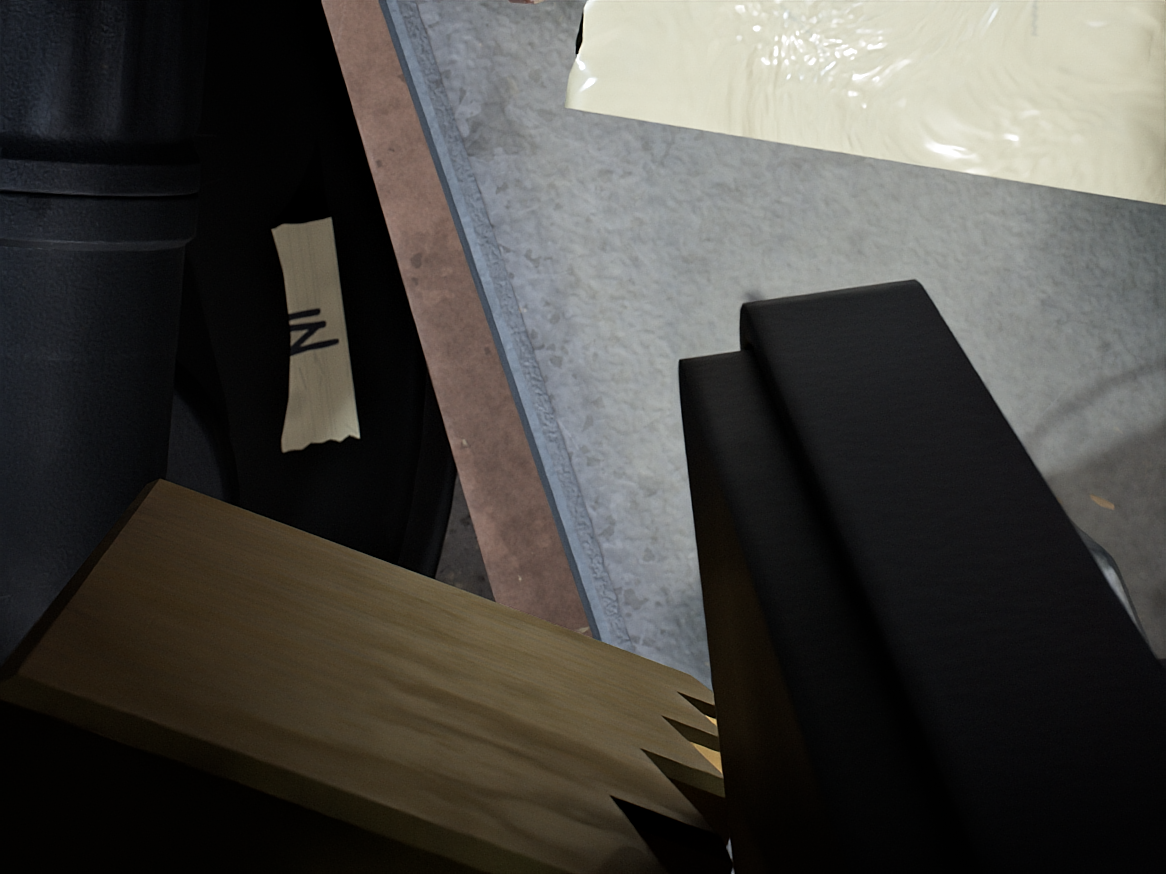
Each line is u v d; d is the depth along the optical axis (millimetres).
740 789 81
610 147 438
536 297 437
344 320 769
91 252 641
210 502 137
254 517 139
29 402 637
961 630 60
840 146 401
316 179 772
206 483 726
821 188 443
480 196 435
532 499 515
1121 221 451
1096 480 451
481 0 435
